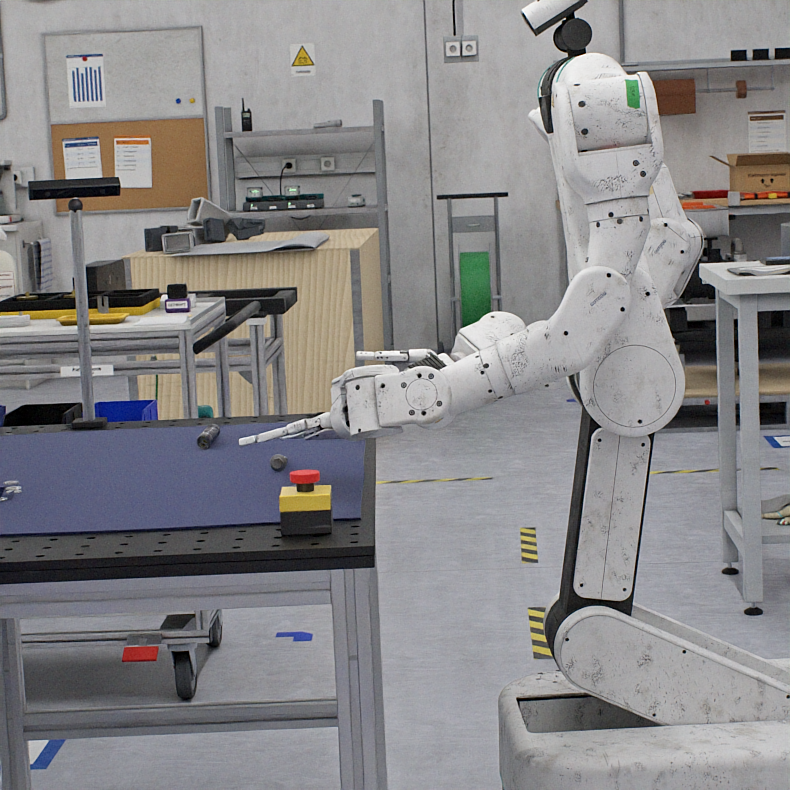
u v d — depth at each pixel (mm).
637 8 10790
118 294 4784
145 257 7884
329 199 11004
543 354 2701
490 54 10858
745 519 5082
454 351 3241
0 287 4894
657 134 2685
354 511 2694
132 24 10919
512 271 11014
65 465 3195
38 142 11030
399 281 11049
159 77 10939
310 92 10928
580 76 2765
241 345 6372
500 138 10917
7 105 11010
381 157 10465
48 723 3720
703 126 10861
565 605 3029
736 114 10844
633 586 3013
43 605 2500
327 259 7854
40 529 2665
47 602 2504
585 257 2924
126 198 11038
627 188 2681
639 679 2982
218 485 2946
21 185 11006
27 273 10683
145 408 4527
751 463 5062
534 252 10994
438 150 10941
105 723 3731
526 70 10861
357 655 2512
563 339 2684
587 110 2693
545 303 11030
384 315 10578
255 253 7863
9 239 10526
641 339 2901
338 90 10920
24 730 3732
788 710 2997
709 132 10864
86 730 3722
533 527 6366
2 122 11024
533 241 10986
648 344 2902
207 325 4650
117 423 3679
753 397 5039
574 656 2974
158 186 11021
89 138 11000
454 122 10916
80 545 2563
